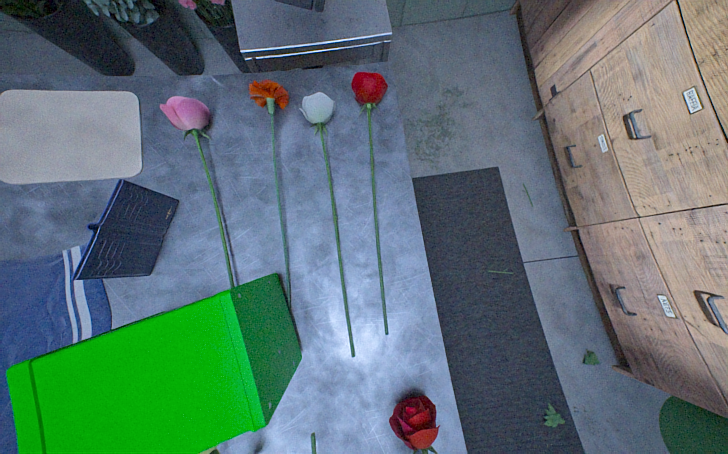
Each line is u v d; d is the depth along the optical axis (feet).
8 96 1.422
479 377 4.007
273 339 0.989
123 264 1.145
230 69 4.826
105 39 4.236
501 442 3.871
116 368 0.798
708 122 2.801
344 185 1.422
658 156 3.146
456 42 5.118
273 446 1.185
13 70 4.625
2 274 1.277
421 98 4.880
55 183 1.364
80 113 1.423
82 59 4.254
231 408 0.791
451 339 4.089
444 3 4.875
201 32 4.789
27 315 1.251
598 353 4.161
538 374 4.049
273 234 1.356
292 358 1.100
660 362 3.476
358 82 1.357
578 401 4.027
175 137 1.434
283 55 1.717
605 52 3.573
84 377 0.797
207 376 0.796
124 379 0.796
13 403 0.788
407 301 1.319
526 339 4.138
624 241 3.570
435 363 1.271
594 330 4.220
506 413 3.934
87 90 1.459
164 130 1.438
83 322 1.249
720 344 2.975
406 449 1.202
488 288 4.254
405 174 1.448
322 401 1.222
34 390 0.792
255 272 1.317
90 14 4.477
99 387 0.796
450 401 1.244
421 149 4.691
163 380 0.796
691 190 2.943
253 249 1.338
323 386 1.233
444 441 1.214
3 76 1.451
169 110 1.284
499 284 4.278
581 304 4.285
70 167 1.370
